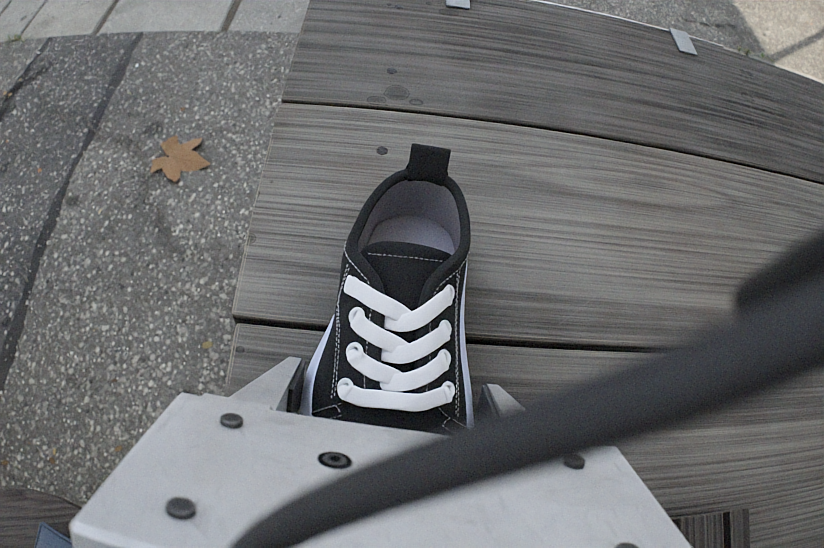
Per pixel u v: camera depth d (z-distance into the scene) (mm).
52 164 1268
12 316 1055
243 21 1591
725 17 1944
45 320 1062
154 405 1006
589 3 1816
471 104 349
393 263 223
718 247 313
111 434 965
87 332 1062
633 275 297
